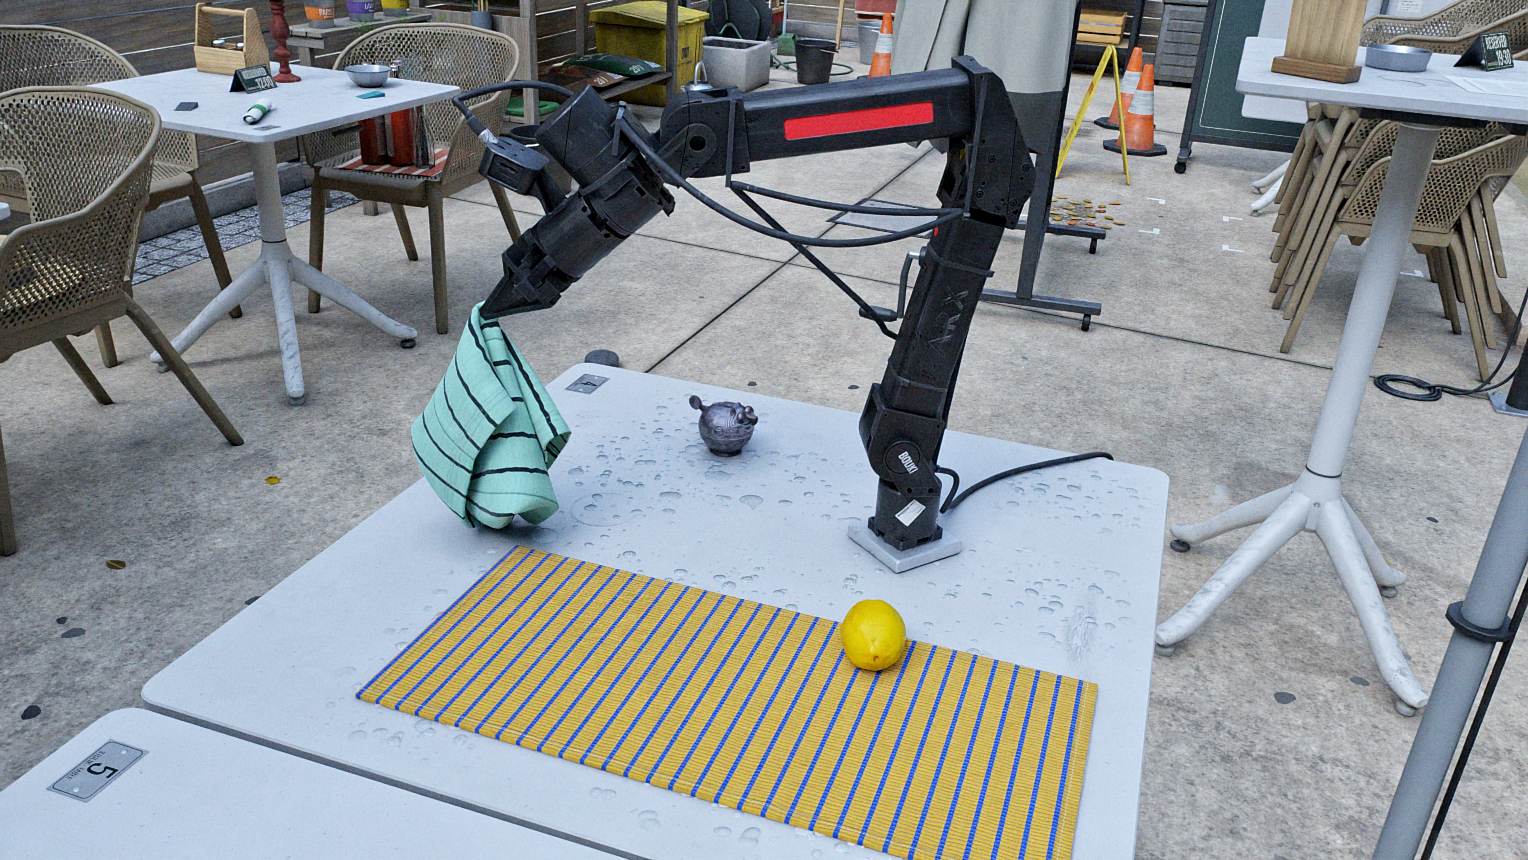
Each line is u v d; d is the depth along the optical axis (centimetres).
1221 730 209.6
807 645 101.3
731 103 94.5
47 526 251.7
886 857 80.7
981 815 84.1
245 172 467.2
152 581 235.2
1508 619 116.7
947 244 101.9
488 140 98.9
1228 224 518.8
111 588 232.4
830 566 113.6
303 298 382.1
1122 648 103.8
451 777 85.6
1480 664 117.0
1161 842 184.6
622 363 346.3
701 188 531.5
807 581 111.0
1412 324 410.8
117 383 317.5
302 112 286.4
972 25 196.5
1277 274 413.1
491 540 114.9
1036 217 376.3
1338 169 355.1
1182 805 192.2
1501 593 113.4
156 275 394.6
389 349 347.4
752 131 96.1
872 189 544.5
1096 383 349.7
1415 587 255.7
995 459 135.9
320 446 290.4
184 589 233.3
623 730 90.4
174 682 93.6
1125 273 447.8
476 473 111.6
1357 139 349.4
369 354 343.4
